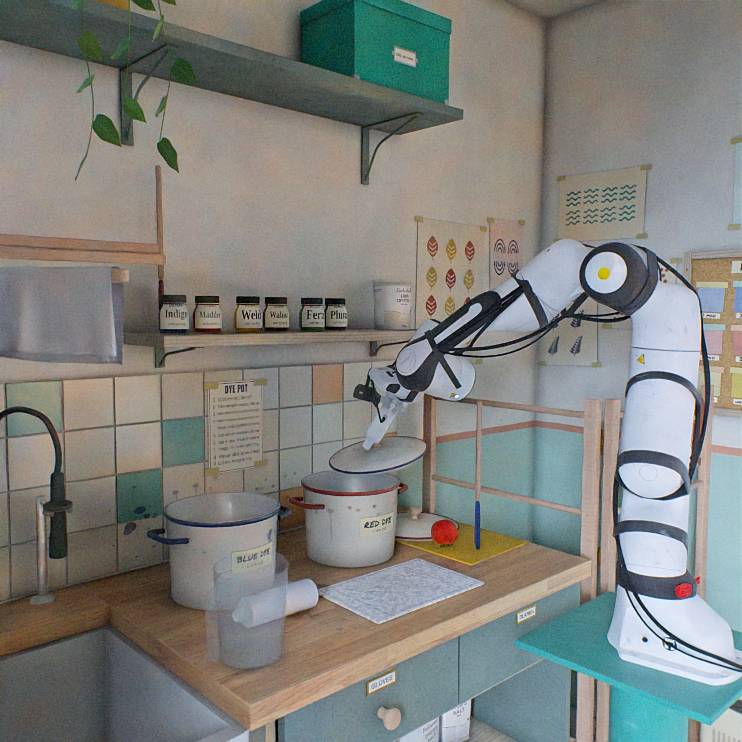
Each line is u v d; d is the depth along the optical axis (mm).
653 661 1223
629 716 1278
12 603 1371
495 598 1400
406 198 2033
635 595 1241
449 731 1743
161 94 1529
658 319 1220
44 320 1114
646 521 1259
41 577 1371
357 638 1227
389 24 1655
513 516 2473
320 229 1835
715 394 2057
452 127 2141
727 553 2073
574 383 2402
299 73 1481
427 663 1306
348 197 1890
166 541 1295
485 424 2338
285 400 1783
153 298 1545
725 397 2040
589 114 2316
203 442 1638
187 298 1598
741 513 2039
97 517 1485
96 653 1341
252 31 1667
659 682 1173
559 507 1745
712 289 2049
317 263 1835
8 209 1345
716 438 2077
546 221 2450
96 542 1487
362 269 1939
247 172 1681
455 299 2196
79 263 1437
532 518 2550
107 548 1503
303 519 1845
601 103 2284
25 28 1262
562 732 1683
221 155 1633
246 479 1721
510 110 2319
